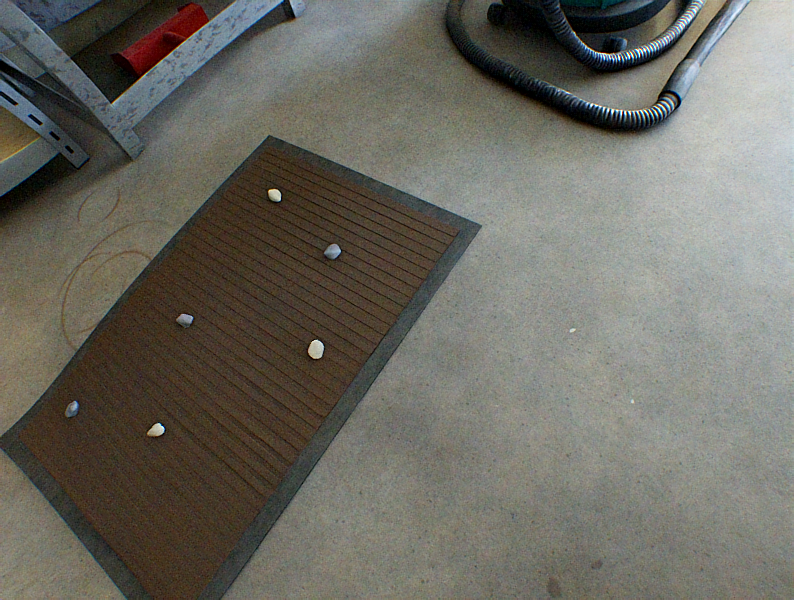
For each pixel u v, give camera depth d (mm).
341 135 854
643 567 474
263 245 758
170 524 577
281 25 1078
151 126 984
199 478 600
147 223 841
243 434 616
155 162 920
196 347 690
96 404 678
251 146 884
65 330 765
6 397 723
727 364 554
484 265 679
